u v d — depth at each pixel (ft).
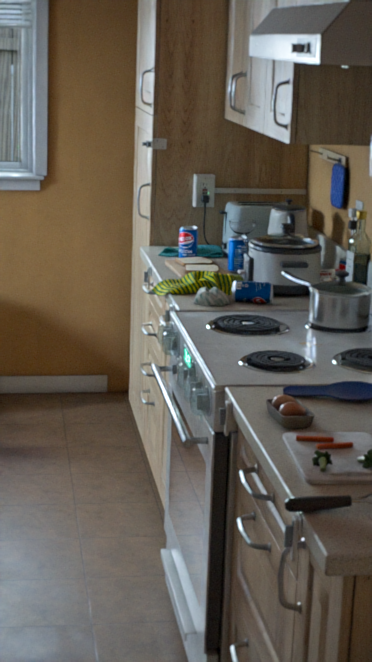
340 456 7.196
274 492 7.585
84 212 17.737
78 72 17.199
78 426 16.813
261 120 12.029
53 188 17.577
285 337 10.197
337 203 12.834
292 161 14.393
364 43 8.190
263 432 7.681
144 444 14.974
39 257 17.810
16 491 14.344
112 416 17.309
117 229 17.876
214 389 8.680
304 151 14.383
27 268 17.826
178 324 10.537
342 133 10.886
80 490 14.449
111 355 18.367
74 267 17.928
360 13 8.132
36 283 17.905
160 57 13.844
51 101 17.249
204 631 9.189
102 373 18.420
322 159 13.764
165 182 14.231
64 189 17.605
